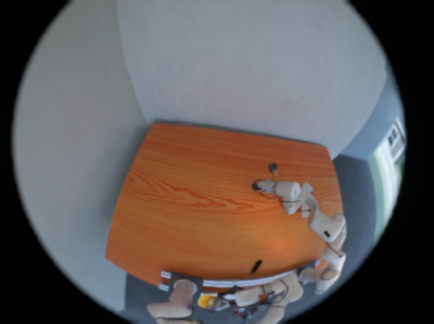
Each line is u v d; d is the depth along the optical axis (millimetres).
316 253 361
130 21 460
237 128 1133
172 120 1208
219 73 764
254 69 688
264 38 509
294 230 537
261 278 336
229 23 484
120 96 816
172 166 844
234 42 577
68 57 227
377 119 726
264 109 911
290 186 428
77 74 354
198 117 1118
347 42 219
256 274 378
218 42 595
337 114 696
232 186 765
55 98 245
